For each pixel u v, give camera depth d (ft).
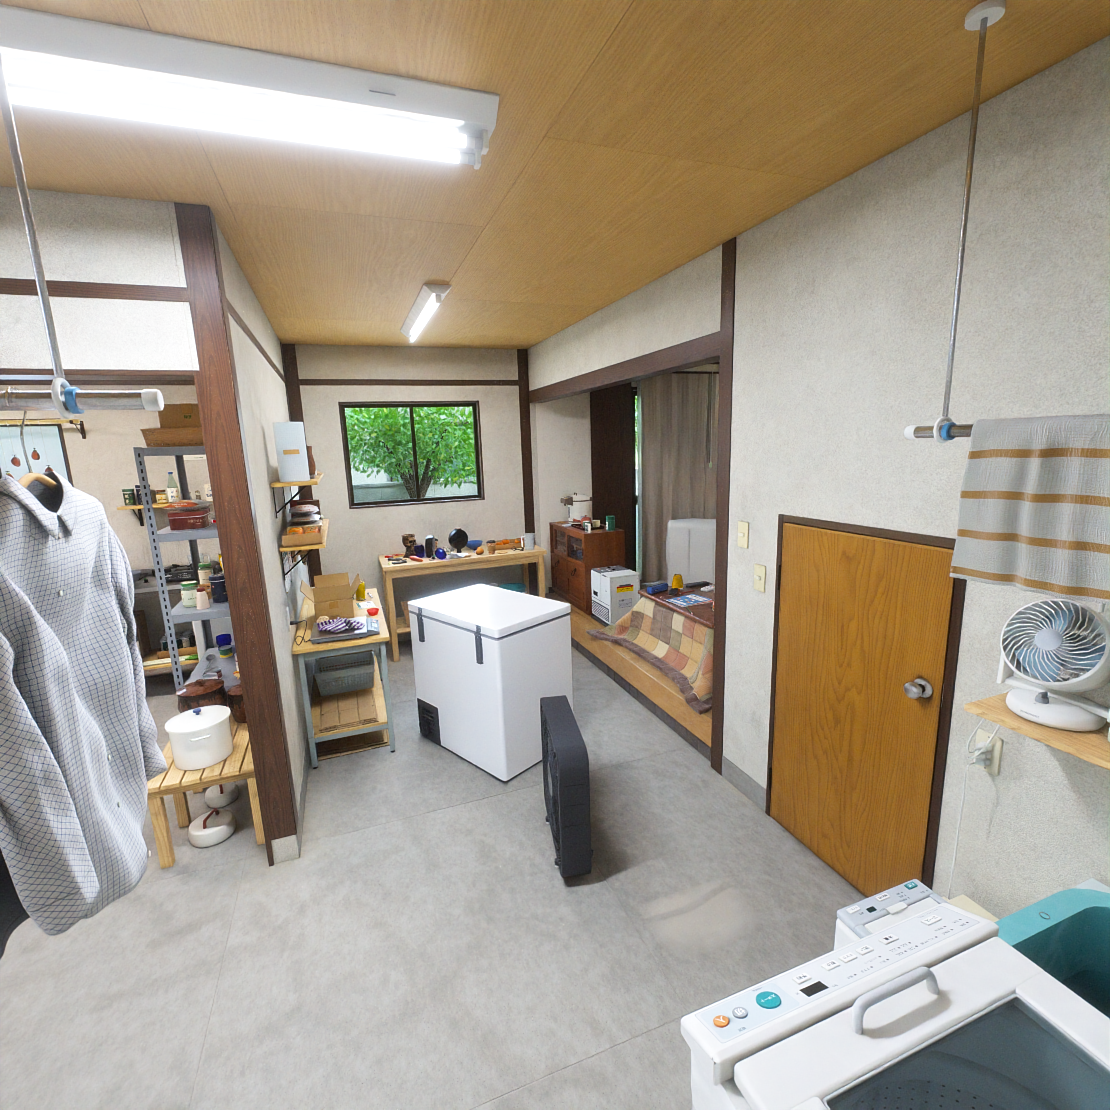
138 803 3.650
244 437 7.152
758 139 5.415
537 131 5.137
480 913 7.012
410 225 7.195
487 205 6.680
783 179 6.282
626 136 5.276
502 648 9.259
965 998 2.676
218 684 9.316
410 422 16.284
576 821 7.145
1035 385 4.797
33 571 2.884
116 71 3.897
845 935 4.746
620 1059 5.299
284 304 10.797
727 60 4.263
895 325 5.919
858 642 6.731
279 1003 5.958
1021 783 5.218
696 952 6.373
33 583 2.907
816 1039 2.519
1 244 5.869
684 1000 5.833
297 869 7.864
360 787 9.723
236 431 6.886
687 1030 2.656
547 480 17.848
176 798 8.754
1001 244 4.928
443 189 6.224
